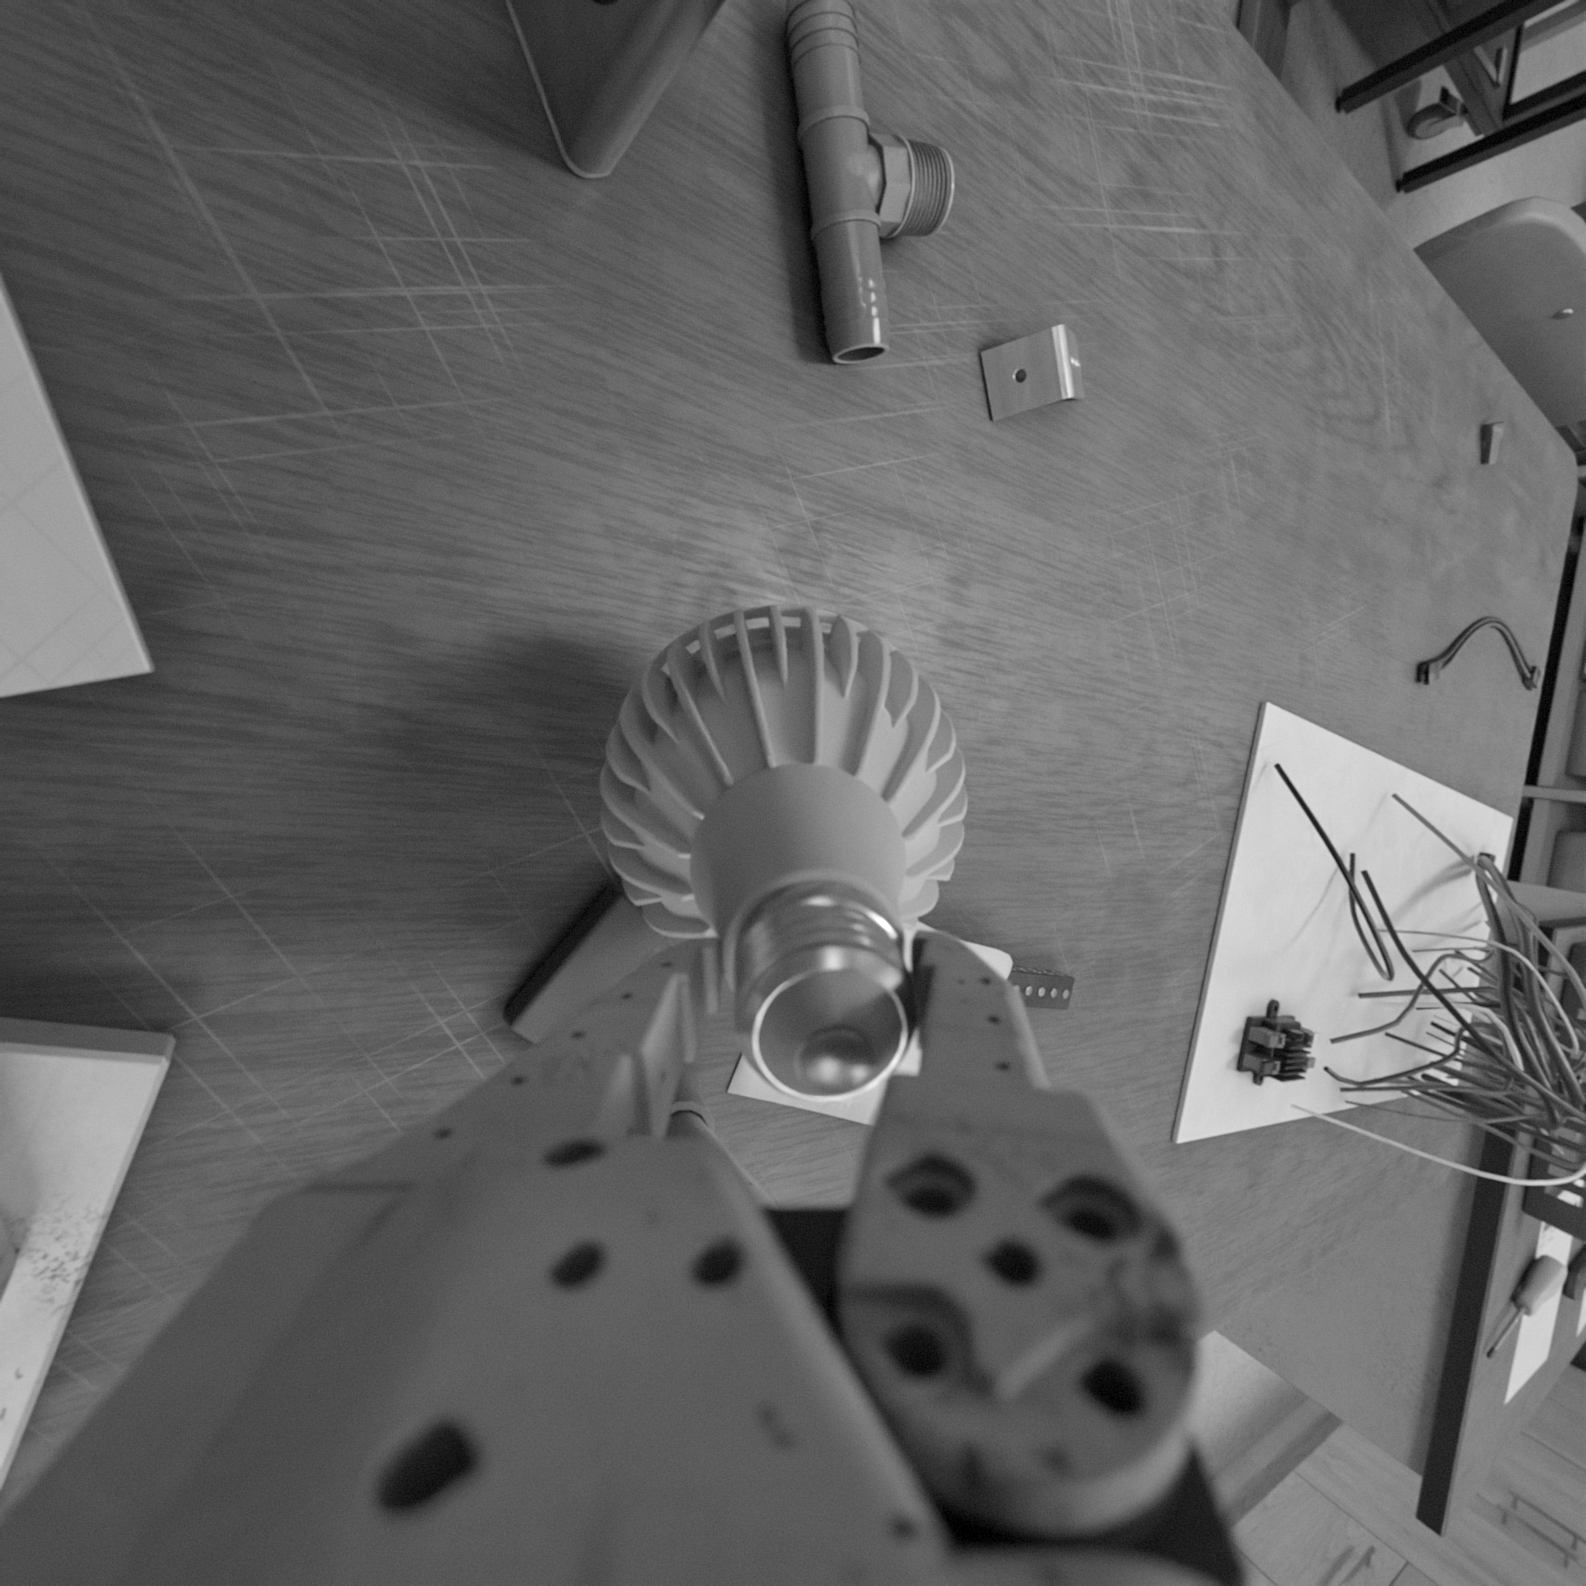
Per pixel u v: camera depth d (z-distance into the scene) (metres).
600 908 0.241
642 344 0.235
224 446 0.183
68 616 0.164
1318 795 0.521
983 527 0.323
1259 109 0.397
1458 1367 0.940
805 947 0.105
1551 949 0.496
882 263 0.280
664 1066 0.099
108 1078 0.172
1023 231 0.316
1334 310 0.464
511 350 0.215
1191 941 0.458
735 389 0.253
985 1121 0.058
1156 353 0.374
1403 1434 0.995
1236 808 0.469
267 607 0.191
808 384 0.268
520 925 0.235
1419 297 0.525
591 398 0.228
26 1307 0.168
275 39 0.179
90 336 0.168
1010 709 0.346
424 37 0.195
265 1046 0.202
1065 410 0.343
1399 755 0.600
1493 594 0.674
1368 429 0.506
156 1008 0.188
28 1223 0.167
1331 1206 0.633
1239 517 0.432
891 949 0.109
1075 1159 0.053
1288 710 0.491
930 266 0.292
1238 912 0.478
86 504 0.164
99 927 0.180
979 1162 0.052
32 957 0.174
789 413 0.266
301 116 0.183
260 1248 0.056
